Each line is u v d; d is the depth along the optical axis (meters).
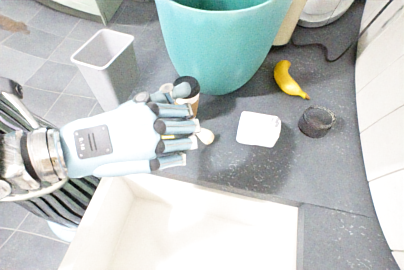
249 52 0.435
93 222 0.474
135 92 0.610
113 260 0.608
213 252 0.609
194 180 0.481
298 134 0.518
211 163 0.489
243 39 0.401
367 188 0.446
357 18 0.709
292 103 0.567
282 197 0.444
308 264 0.381
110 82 1.439
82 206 0.968
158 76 0.639
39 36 2.360
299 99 0.574
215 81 0.503
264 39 0.424
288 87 0.561
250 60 0.459
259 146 0.506
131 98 0.599
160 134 0.245
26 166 0.219
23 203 0.805
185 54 0.457
